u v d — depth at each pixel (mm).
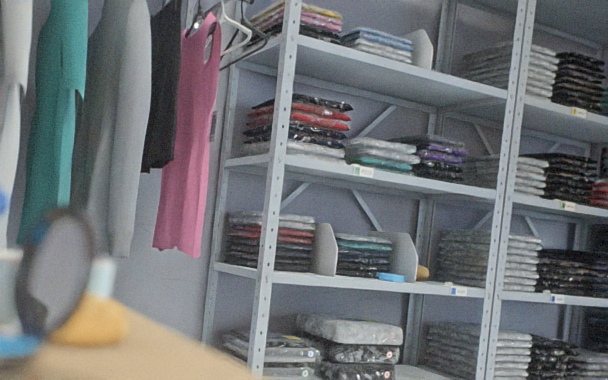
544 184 2603
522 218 3031
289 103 1960
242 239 2223
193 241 1786
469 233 2602
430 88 2426
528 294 2467
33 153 1873
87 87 1896
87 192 1796
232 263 2260
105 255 2171
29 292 457
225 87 2328
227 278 2376
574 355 2713
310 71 2361
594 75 2700
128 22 1624
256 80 2381
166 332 626
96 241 415
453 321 2879
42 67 1828
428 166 2379
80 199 1913
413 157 2291
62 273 436
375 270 2330
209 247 2337
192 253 1785
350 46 2239
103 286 636
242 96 2360
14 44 1487
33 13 2029
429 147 2372
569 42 3098
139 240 2220
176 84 1679
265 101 2254
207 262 2337
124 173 1598
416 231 2757
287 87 1954
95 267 409
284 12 1972
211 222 2335
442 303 2845
